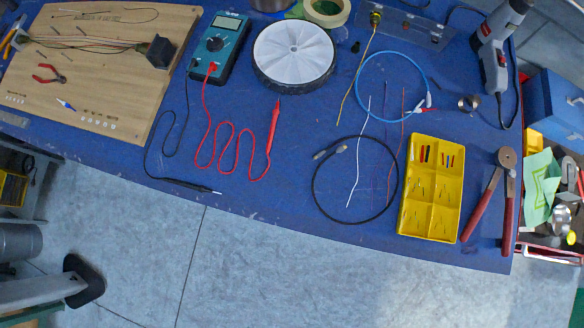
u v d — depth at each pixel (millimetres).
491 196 487
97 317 1258
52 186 1422
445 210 480
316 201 484
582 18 429
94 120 507
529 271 1291
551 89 582
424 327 1250
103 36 555
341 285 1311
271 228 1375
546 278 1273
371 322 1266
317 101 529
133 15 566
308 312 1283
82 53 547
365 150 508
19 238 1146
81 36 559
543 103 608
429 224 459
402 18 501
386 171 499
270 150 509
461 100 518
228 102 530
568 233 574
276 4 544
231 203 489
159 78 525
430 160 501
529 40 613
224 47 513
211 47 501
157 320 1267
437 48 548
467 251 465
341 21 553
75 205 1397
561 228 607
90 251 1341
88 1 587
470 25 579
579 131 565
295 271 1329
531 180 627
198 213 1391
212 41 504
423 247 469
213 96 533
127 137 498
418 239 472
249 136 515
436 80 541
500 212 479
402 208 464
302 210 486
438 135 514
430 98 517
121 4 577
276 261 1340
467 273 1306
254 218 483
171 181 488
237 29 520
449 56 556
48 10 591
